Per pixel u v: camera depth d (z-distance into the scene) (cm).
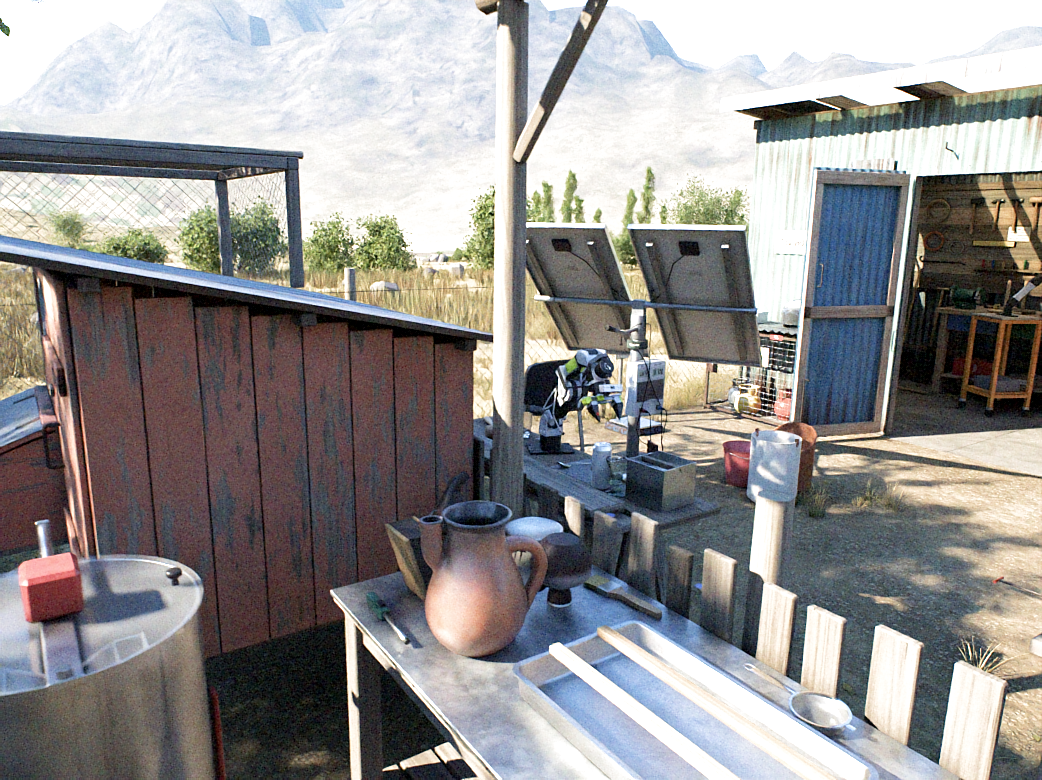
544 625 160.3
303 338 194.6
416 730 247.8
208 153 310.5
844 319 575.1
